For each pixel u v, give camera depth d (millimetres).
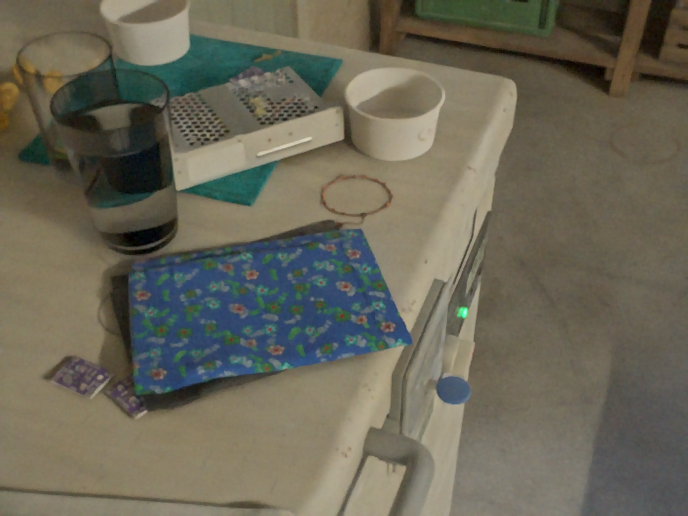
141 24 832
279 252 655
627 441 1583
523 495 1499
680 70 2333
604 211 2070
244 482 517
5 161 755
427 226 691
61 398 564
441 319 666
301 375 578
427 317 639
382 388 586
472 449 1568
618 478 1525
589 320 1806
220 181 728
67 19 947
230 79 845
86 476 520
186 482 517
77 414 554
